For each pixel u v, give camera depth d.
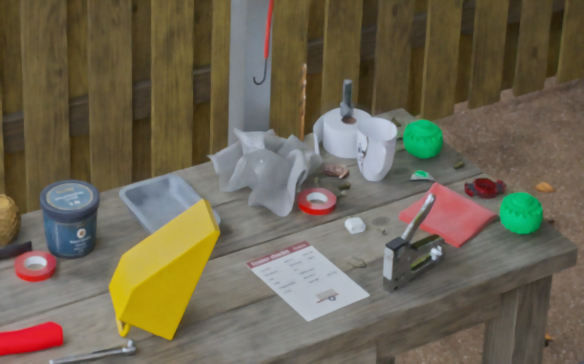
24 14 4.231
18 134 4.377
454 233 2.904
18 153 4.445
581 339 4.277
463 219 2.944
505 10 5.241
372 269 2.803
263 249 2.843
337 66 4.918
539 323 2.943
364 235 2.900
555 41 5.512
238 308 2.688
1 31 4.274
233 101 3.185
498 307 2.934
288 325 2.644
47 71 4.336
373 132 3.090
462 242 2.886
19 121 4.364
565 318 4.360
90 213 2.763
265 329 2.631
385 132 3.083
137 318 2.552
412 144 3.125
